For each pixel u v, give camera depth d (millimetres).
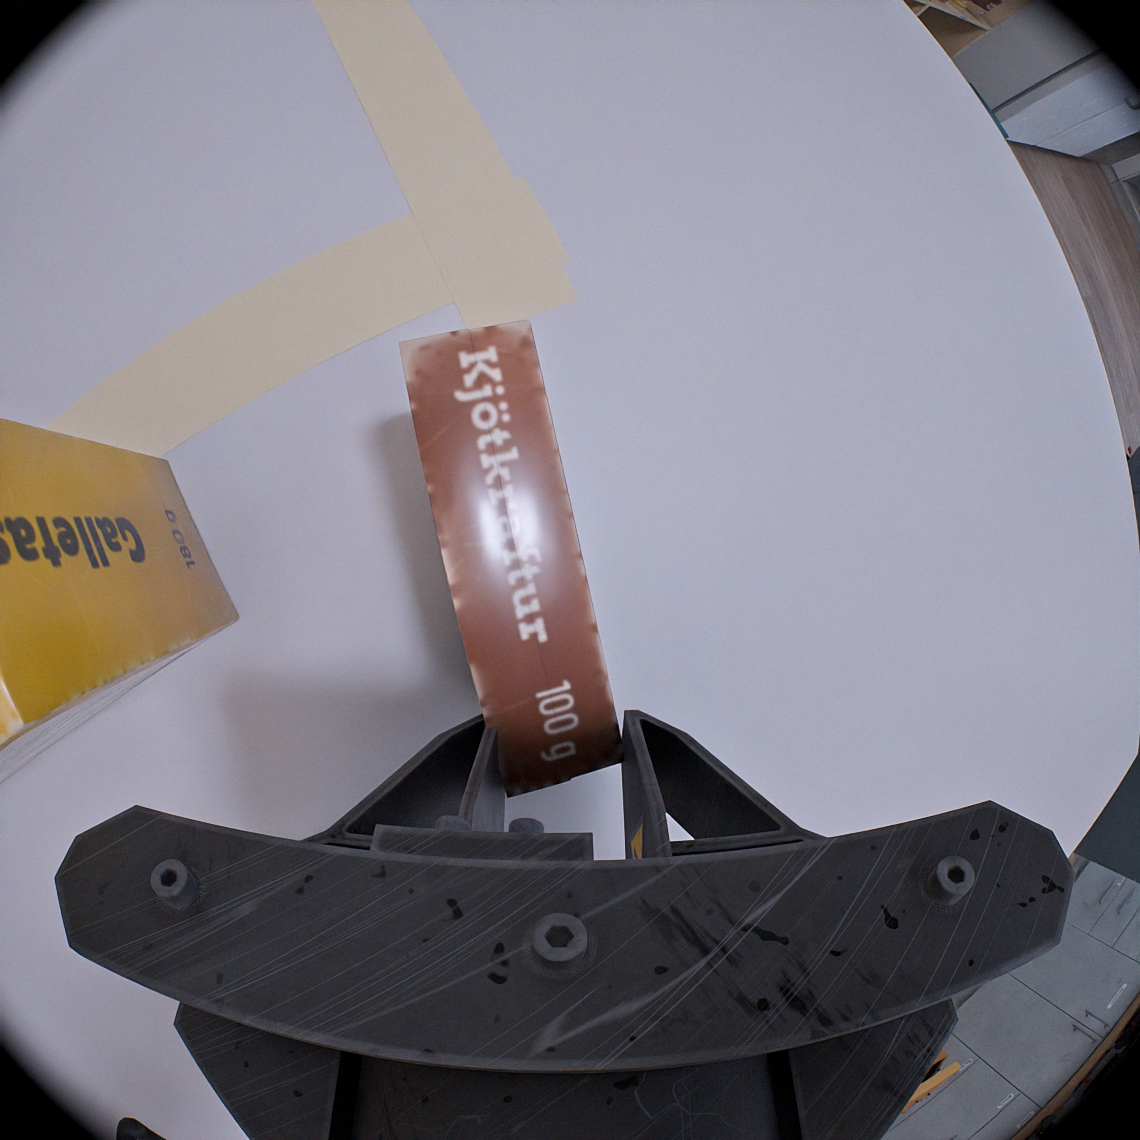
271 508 152
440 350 100
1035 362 223
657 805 78
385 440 158
